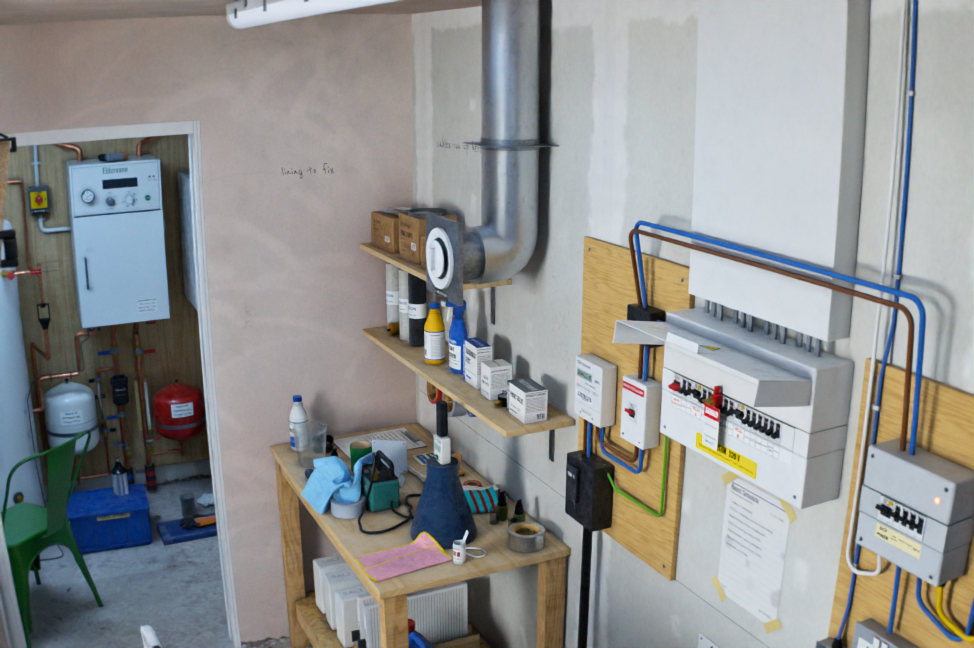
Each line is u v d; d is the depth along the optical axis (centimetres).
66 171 471.0
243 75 331.7
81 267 455.8
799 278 180.9
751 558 214.8
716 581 227.4
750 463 196.5
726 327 204.7
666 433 222.3
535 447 303.9
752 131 190.9
